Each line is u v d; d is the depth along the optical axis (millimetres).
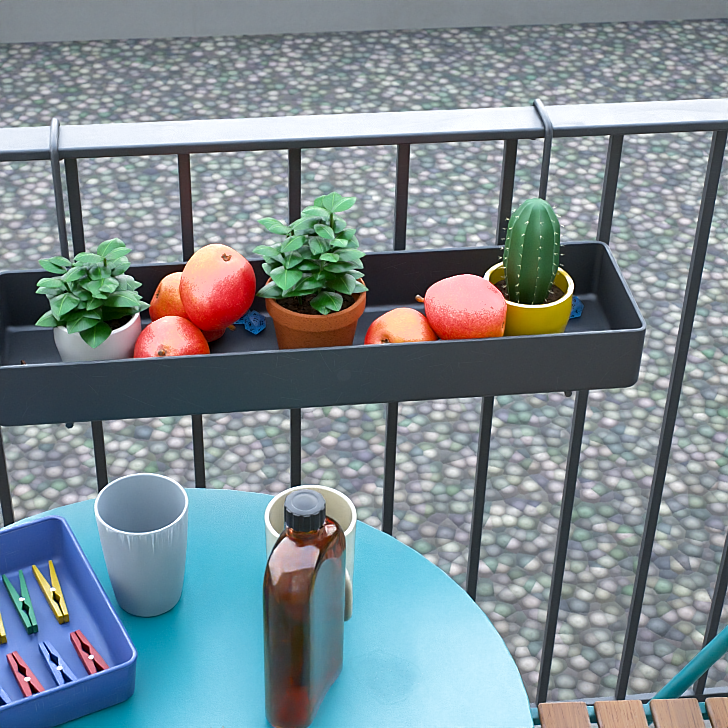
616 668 2307
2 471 1726
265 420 2762
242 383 1454
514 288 1517
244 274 1455
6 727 1242
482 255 1596
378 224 3307
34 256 3177
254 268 1570
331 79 3857
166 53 3955
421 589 1412
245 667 1332
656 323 3032
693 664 1681
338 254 1451
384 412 2788
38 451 2680
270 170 3484
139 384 1440
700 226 1653
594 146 3607
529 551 2505
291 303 1507
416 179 3465
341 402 1483
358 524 1480
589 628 2371
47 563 1423
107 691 1274
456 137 1529
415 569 1433
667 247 3258
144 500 1378
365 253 1577
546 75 3901
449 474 2655
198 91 3788
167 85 3811
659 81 3887
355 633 1366
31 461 2658
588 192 3435
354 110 3726
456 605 1397
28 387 1425
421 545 2511
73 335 1454
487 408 1763
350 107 3738
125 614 1379
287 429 2743
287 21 4049
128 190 3399
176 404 1459
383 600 1400
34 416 1446
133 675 1281
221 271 1445
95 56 3932
